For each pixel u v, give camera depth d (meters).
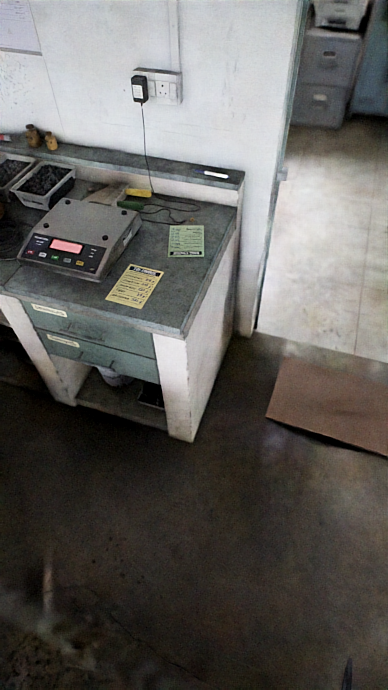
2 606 1.440
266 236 1.717
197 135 1.421
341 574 1.487
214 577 1.487
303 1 1.112
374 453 1.773
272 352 2.125
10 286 1.236
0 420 1.900
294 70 1.242
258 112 1.298
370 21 3.542
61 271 1.213
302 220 2.840
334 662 1.330
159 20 1.192
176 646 1.362
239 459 1.765
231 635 1.379
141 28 1.223
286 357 2.090
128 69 1.326
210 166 1.479
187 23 1.176
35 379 1.969
